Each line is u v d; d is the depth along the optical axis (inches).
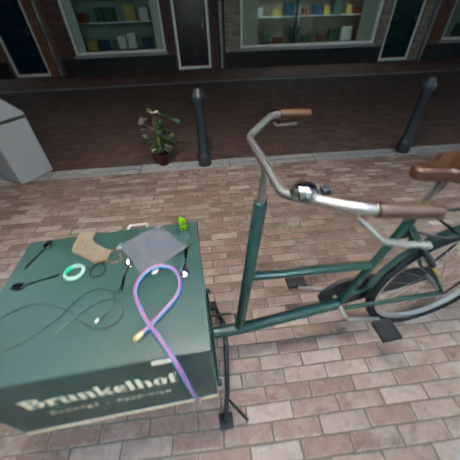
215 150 127.90
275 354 51.80
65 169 116.87
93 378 26.77
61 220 87.79
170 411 44.66
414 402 44.68
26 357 26.31
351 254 72.20
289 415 43.72
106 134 149.74
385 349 51.80
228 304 61.04
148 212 89.88
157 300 31.24
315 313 45.88
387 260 70.02
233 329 45.43
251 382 47.90
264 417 43.58
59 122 169.65
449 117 157.65
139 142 138.77
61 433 42.62
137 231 41.25
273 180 22.14
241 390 46.94
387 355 50.90
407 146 118.20
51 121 171.78
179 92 223.62
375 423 42.51
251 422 43.09
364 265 40.01
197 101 97.30
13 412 28.74
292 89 221.81
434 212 17.19
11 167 101.47
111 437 42.05
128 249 38.06
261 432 42.07
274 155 121.96
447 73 259.20
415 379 47.39
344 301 45.58
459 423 42.20
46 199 98.07
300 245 75.56
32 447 41.35
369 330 54.94
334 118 160.96
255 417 43.61
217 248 75.49
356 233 78.81
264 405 44.95
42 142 143.13
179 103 196.23
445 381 47.03
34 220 88.09
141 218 87.48
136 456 40.14
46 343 27.40
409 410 43.76
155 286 32.86
